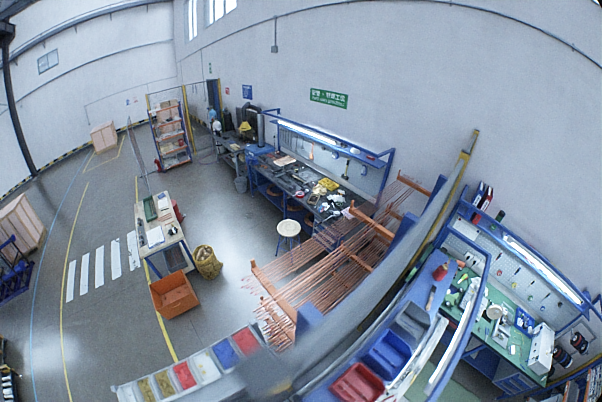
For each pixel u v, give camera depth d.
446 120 1.480
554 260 0.775
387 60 1.662
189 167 5.067
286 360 0.191
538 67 0.525
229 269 2.681
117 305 1.922
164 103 4.011
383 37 1.549
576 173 0.501
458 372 1.313
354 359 0.699
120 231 3.056
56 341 1.034
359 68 1.962
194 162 5.301
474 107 1.202
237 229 3.316
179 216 3.313
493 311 1.119
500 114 1.022
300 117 3.114
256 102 3.954
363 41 1.741
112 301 1.944
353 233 2.552
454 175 0.570
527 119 0.818
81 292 1.866
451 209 1.753
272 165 3.362
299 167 3.362
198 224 3.366
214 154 5.698
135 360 1.413
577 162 0.472
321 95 2.583
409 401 1.211
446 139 1.556
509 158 1.084
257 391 0.136
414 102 1.666
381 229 1.322
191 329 1.919
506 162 1.121
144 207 2.416
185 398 0.524
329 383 0.616
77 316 1.534
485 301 1.245
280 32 2.574
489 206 1.379
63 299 1.624
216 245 3.015
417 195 2.056
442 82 1.343
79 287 1.918
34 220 2.186
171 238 2.054
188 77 7.677
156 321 1.902
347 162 2.599
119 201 3.804
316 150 3.061
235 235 3.206
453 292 1.493
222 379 0.638
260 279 1.008
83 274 2.131
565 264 0.647
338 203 2.551
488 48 0.830
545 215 0.860
